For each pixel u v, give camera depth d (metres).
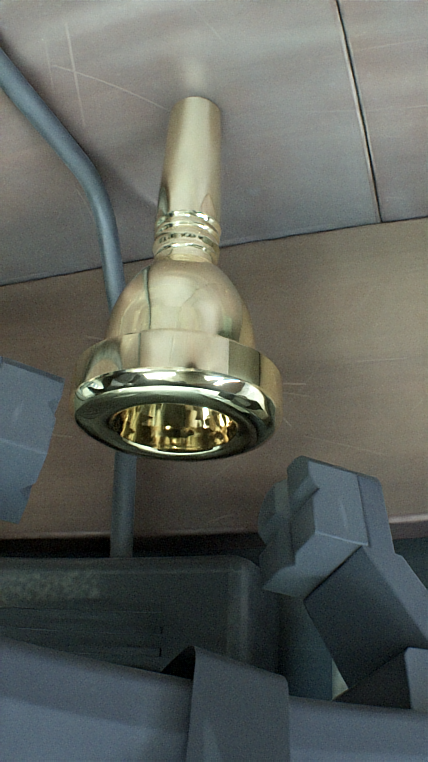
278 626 0.166
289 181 0.185
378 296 0.186
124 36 0.143
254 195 0.191
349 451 0.169
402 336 0.179
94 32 0.142
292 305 0.194
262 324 0.194
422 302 0.181
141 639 0.146
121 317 0.124
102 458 0.189
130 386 0.111
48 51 0.147
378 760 0.064
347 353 0.181
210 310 0.122
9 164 0.181
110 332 0.126
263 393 0.116
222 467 0.177
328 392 0.178
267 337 0.191
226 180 0.186
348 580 0.102
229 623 0.142
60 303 0.221
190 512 0.174
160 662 0.142
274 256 0.203
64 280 0.225
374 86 0.154
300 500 0.109
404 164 0.177
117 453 0.174
